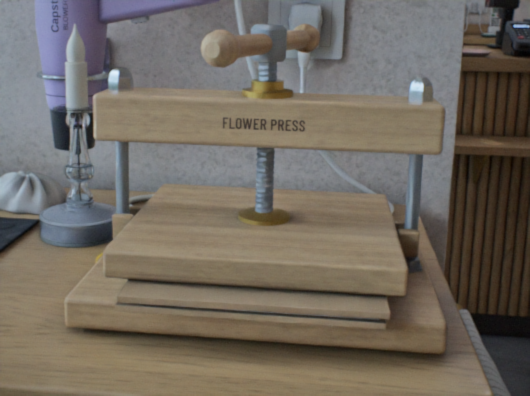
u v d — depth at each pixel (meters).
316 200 0.603
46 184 0.776
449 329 0.505
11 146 0.870
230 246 0.488
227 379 0.433
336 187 0.833
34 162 0.870
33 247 0.651
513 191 2.268
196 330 0.474
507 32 2.280
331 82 0.809
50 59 0.733
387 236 0.515
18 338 0.479
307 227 0.531
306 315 0.451
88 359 0.453
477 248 2.318
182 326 0.475
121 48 0.830
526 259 2.307
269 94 0.514
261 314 0.451
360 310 0.443
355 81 0.806
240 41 0.467
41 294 0.550
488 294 2.353
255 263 0.465
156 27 0.820
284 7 0.788
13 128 0.865
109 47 0.828
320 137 0.510
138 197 0.799
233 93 0.540
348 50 0.800
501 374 2.160
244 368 0.446
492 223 2.297
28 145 0.867
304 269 0.462
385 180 0.824
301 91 0.786
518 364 2.222
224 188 0.635
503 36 2.331
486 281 2.337
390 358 0.462
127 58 0.831
